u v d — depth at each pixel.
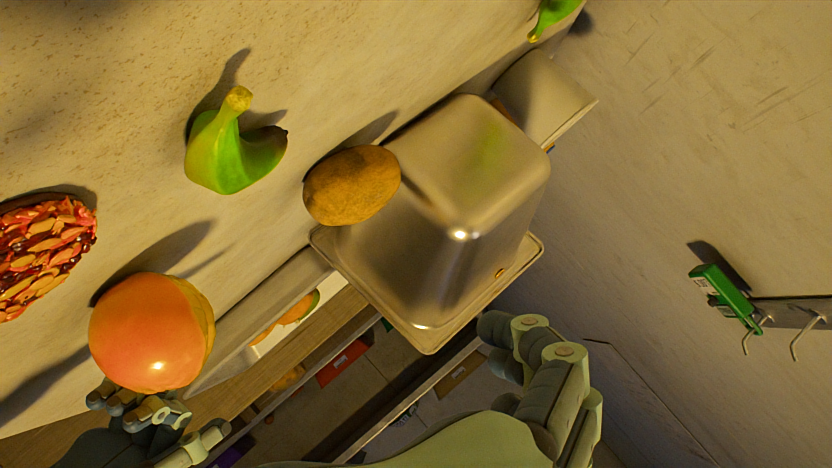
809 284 0.831
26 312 0.348
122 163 0.287
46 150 0.239
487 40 0.566
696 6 0.639
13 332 0.358
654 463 2.965
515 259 0.736
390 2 0.349
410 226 0.598
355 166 0.498
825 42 0.545
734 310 0.948
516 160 0.606
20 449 1.247
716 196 0.863
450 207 0.571
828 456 1.192
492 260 0.656
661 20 0.698
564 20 0.739
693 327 1.288
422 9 0.392
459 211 0.570
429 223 0.580
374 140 0.576
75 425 1.252
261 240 0.587
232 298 0.713
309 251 0.753
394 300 0.672
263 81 0.319
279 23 0.283
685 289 1.182
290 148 0.432
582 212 1.340
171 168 0.327
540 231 1.715
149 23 0.220
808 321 0.882
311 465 0.161
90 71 0.219
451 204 0.572
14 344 0.374
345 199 0.494
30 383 0.455
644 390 2.027
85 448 0.456
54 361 0.452
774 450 1.422
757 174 0.754
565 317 2.253
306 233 0.705
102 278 0.386
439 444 0.169
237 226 0.496
